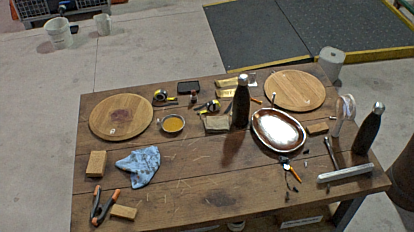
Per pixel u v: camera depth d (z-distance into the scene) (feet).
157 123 4.914
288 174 4.264
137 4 12.566
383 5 11.639
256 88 5.338
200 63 10.004
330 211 5.366
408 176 6.205
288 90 5.178
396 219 6.476
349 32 10.470
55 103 9.136
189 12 11.998
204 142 4.662
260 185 4.177
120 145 4.683
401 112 8.424
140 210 4.011
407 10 11.879
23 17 11.442
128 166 4.363
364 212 6.635
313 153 4.461
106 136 4.721
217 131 4.758
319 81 5.328
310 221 5.184
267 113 4.890
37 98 9.310
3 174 7.600
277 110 4.879
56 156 7.913
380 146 7.728
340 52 8.875
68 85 9.614
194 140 4.692
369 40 10.164
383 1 11.814
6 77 10.037
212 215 3.936
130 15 12.041
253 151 4.527
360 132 4.143
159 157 4.431
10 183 7.427
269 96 5.134
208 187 4.190
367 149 4.256
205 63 9.995
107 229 3.855
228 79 5.495
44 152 8.006
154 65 10.031
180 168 4.393
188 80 5.522
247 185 4.186
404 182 6.342
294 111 4.982
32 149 8.080
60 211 6.932
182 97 5.264
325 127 4.675
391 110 8.484
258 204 4.005
